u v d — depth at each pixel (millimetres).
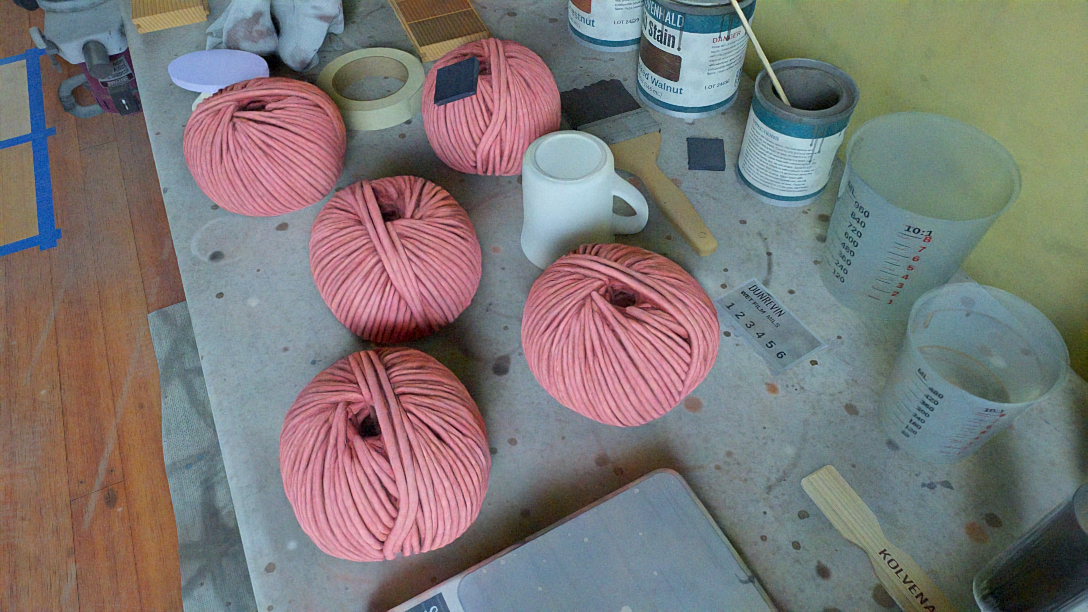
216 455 1371
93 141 1943
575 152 604
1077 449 537
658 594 445
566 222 604
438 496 437
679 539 466
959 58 614
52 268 1669
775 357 589
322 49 858
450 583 461
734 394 571
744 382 577
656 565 456
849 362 587
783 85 690
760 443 545
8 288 1635
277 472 538
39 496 1330
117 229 1741
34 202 1804
